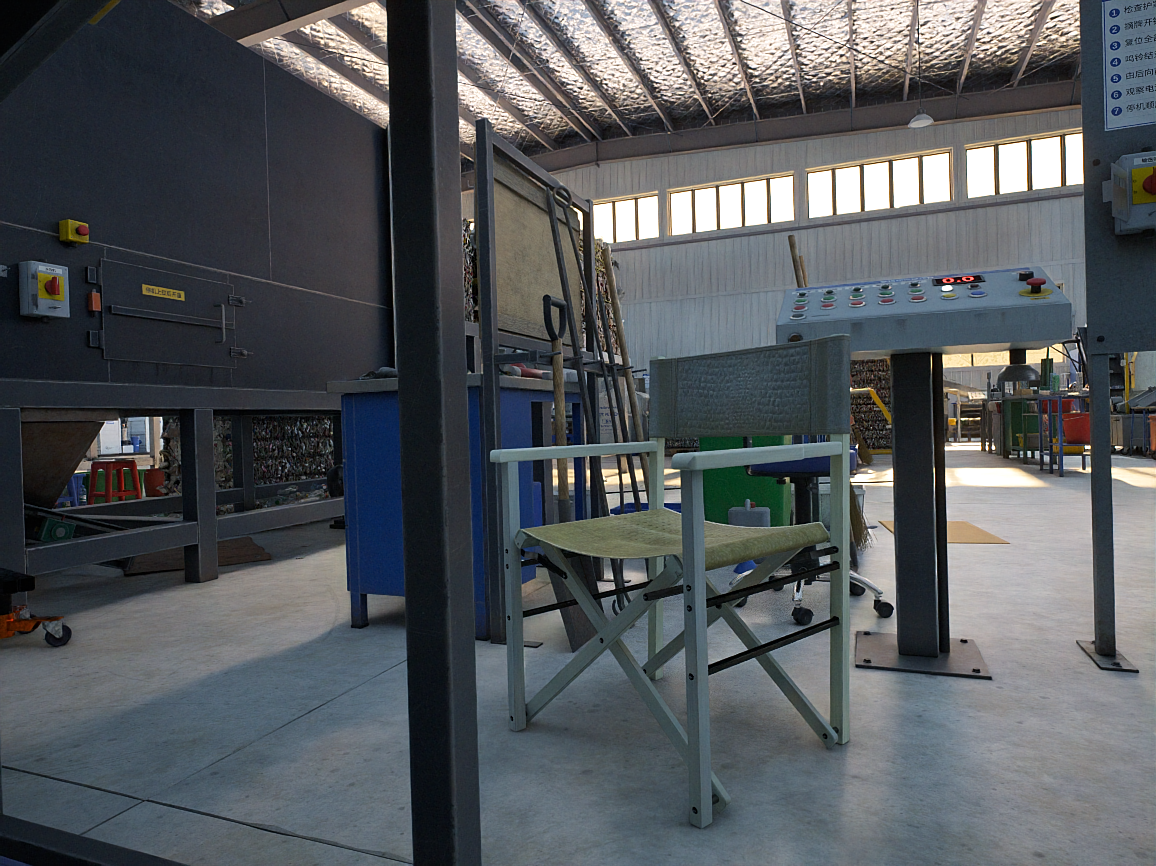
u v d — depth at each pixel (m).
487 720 1.658
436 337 0.679
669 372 1.879
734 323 20.391
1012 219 17.839
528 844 1.165
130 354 2.971
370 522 2.423
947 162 18.515
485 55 16.750
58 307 2.608
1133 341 1.903
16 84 0.942
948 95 17.958
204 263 3.325
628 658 1.393
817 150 19.493
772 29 15.554
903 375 1.976
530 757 1.468
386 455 2.394
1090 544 3.564
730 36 15.354
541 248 2.706
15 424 2.570
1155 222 1.819
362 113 19.192
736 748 1.481
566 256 2.933
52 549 2.678
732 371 1.738
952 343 1.785
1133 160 1.834
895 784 1.319
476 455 2.268
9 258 2.565
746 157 20.176
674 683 1.855
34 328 2.637
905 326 1.823
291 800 1.325
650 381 1.915
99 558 2.841
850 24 14.785
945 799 1.263
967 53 16.002
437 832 0.688
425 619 0.689
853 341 1.869
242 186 3.541
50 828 0.959
